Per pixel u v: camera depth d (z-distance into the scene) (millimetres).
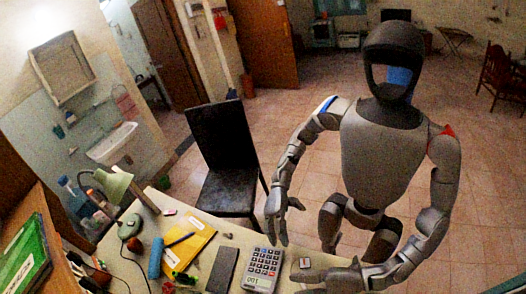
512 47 2244
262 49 3005
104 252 641
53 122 1028
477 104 1836
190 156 2373
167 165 2230
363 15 3906
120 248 652
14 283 138
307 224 1365
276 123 2514
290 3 4463
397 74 1819
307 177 1718
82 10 1099
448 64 2940
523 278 257
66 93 1081
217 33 2547
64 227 537
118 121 1633
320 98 2785
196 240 632
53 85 977
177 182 2044
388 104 354
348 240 1187
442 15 2951
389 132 356
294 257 530
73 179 1273
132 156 1808
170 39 2381
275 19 2557
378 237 562
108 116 1535
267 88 3489
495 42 2491
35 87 919
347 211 618
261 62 3187
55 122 1106
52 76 957
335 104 468
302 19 4632
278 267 503
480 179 1130
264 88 3519
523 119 1339
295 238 1301
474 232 870
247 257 561
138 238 683
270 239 535
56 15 917
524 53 2083
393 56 267
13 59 711
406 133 336
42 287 157
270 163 1967
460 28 2872
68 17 1013
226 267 537
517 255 575
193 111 1172
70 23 1046
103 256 625
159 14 2161
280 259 522
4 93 700
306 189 1619
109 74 1476
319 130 566
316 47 4521
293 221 1413
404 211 1213
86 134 1363
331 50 4733
